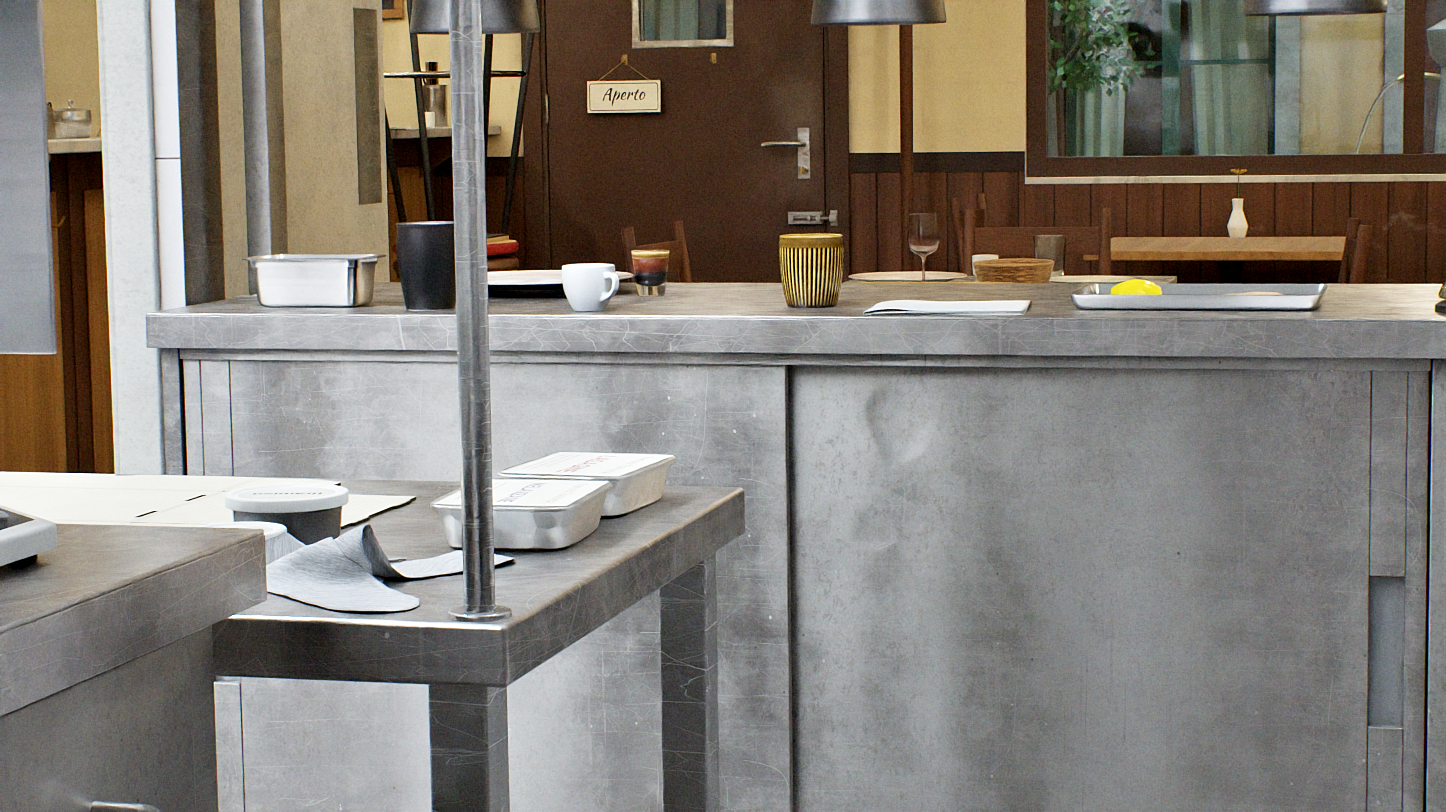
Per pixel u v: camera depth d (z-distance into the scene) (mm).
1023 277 5771
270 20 3718
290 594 1765
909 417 3305
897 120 8413
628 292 3740
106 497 2223
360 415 3462
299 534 1941
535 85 8677
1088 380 3245
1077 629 3281
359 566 1796
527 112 8693
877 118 8428
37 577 1505
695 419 3351
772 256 8559
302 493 1974
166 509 2152
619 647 3408
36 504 2189
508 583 1810
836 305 3425
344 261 3510
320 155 4316
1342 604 3199
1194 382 3214
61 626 1421
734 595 3363
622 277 3701
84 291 6515
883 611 3339
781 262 3412
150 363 3635
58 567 1537
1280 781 3240
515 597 1757
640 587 1951
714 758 2243
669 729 2227
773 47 8485
